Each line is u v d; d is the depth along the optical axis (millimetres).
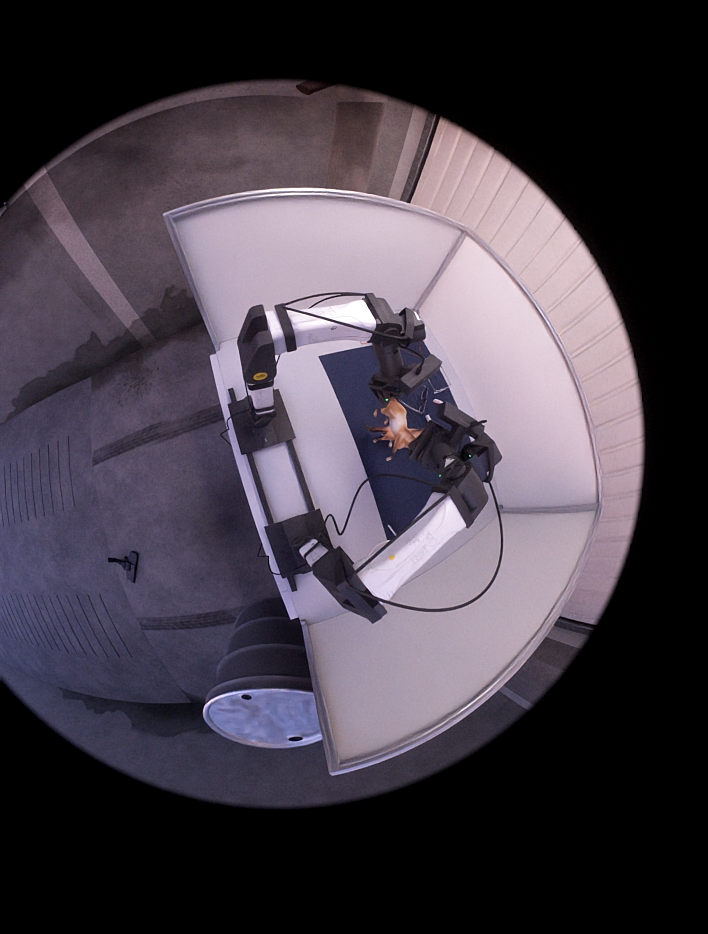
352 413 802
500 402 632
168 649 1159
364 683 283
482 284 475
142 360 1696
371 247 535
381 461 764
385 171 399
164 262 1033
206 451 1521
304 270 614
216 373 842
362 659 374
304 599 660
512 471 625
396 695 207
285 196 325
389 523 716
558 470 364
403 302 876
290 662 639
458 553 651
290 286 677
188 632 1215
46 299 704
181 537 1389
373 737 115
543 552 286
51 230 321
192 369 1663
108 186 319
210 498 1452
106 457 1506
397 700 191
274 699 460
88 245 600
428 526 240
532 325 343
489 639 202
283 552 675
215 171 520
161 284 1198
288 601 661
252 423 743
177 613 1252
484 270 425
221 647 1193
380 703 202
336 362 849
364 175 467
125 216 572
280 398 786
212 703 424
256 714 431
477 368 707
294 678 527
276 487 746
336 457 768
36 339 897
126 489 1454
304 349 862
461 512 229
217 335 822
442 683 175
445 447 359
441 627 349
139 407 1596
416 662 278
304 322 314
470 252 431
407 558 233
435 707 123
